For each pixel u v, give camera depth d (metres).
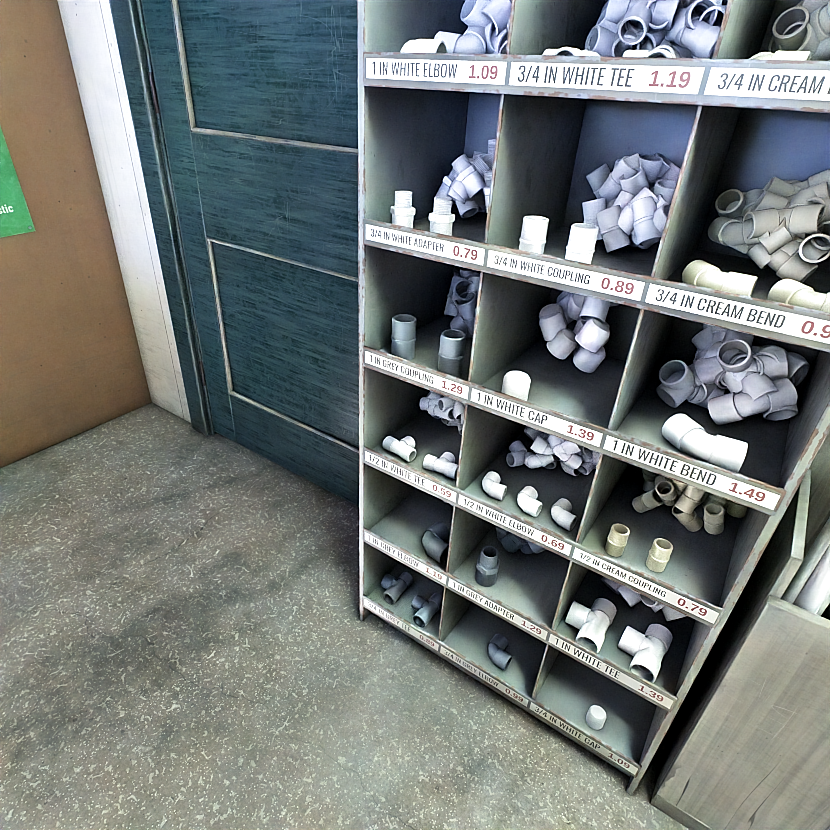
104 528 1.532
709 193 0.755
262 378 1.661
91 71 1.502
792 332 0.561
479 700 1.150
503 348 0.897
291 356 1.538
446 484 0.945
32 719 1.079
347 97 1.099
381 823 0.953
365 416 1.005
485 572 1.027
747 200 0.714
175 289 1.671
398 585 1.269
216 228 1.477
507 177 0.707
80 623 1.268
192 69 1.307
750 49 0.643
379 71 0.702
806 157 0.719
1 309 1.594
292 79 1.156
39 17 1.442
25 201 1.552
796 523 0.734
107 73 1.467
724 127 0.675
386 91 0.765
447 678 1.190
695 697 0.968
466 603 1.233
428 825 0.953
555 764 1.048
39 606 1.303
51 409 1.809
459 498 0.939
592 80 0.571
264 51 1.168
